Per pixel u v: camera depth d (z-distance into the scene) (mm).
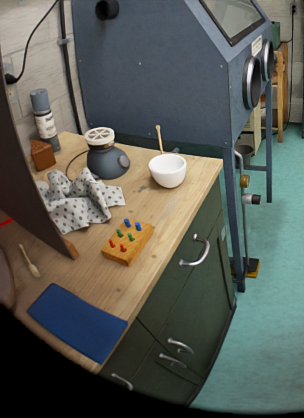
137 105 1041
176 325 509
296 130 3049
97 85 1058
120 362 221
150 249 506
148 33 970
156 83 1006
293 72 3106
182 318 550
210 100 984
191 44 952
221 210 894
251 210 1915
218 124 999
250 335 934
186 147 1091
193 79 977
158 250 507
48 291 293
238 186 2183
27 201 399
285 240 1626
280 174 2327
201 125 1011
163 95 1011
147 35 972
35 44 840
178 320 511
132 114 1055
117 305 339
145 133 1063
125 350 266
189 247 636
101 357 173
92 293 348
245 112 1180
